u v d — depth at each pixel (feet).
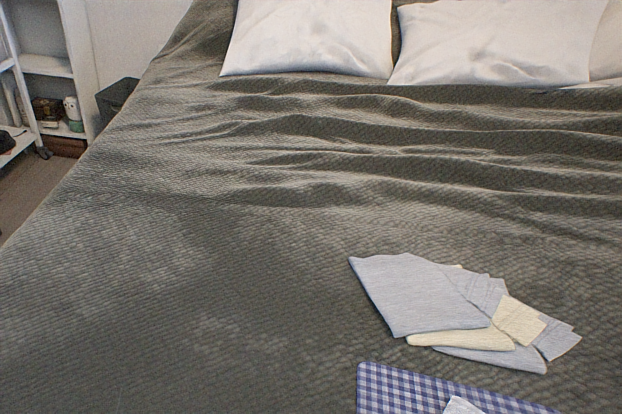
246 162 2.821
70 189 2.554
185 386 1.590
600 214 2.366
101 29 5.887
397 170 2.705
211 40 4.312
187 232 2.270
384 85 3.609
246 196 2.487
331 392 1.578
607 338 1.792
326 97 3.518
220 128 3.139
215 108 3.406
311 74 3.995
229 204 2.473
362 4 3.866
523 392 1.598
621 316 1.873
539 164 2.796
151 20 5.665
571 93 3.321
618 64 3.581
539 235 2.267
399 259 2.056
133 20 5.716
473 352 1.676
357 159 2.739
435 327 1.708
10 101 6.191
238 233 2.265
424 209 2.440
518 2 3.511
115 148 2.934
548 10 3.414
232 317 1.835
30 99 6.641
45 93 6.655
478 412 1.492
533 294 1.948
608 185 2.560
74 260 2.096
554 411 1.545
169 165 2.792
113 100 5.585
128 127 3.175
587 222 2.330
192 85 3.788
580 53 3.281
